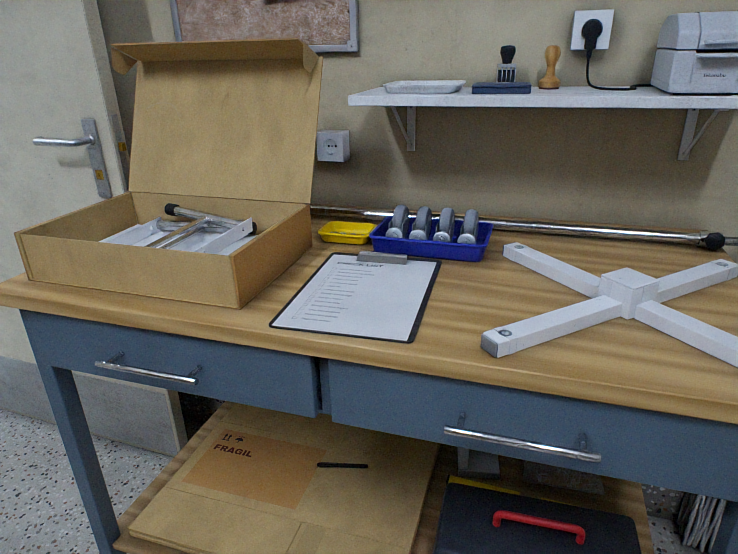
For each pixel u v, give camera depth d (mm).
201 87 1150
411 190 1343
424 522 1283
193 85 1156
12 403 1965
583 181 1207
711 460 660
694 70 878
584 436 696
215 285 861
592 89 1056
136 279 910
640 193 1179
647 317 778
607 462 708
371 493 1329
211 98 1143
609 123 1143
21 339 1786
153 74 1187
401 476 1379
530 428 725
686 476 680
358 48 1238
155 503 1317
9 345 1825
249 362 840
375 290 904
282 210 1102
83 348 954
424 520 1288
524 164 1232
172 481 1382
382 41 1222
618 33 1074
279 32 1277
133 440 1790
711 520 1353
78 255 931
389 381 768
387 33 1212
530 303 855
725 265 916
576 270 913
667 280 866
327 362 820
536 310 832
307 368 807
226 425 1583
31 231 978
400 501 1303
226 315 842
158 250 869
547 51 1062
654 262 998
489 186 1278
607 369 679
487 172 1266
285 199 1096
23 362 1834
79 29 1223
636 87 1073
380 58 1239
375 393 785
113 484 1655
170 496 1336
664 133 1119
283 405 854
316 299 878
